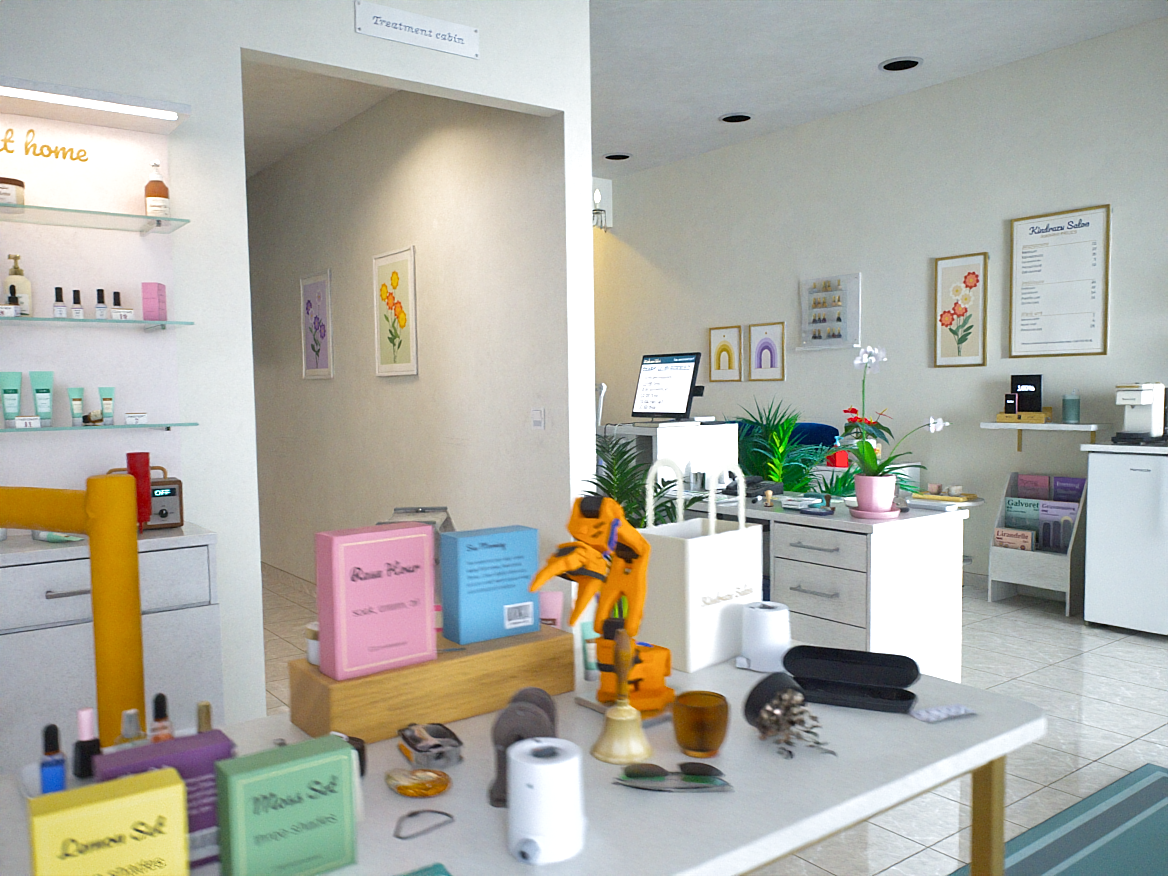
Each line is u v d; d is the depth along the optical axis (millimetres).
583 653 1514
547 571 1165
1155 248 4734
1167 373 4718
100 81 2517
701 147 7069
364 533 1256
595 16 4533
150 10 2582
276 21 2784
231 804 866
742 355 7022
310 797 911
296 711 1322
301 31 2828
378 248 4690
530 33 3303
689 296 7446
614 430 4203
